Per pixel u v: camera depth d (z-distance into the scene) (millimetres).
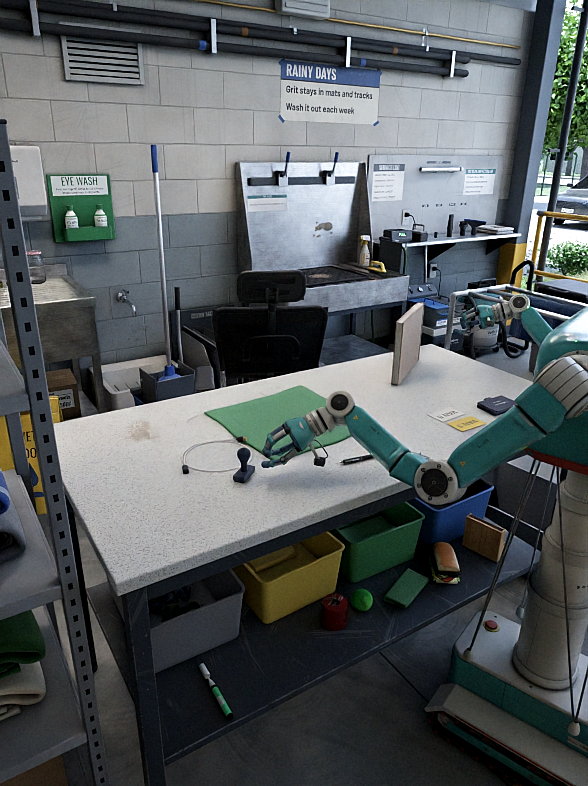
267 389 1909
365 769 1658
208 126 3567
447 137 4590
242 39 3504
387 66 4023
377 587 1869
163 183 3535
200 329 3967
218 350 2313
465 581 1902
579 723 1546
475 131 4724
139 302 3700
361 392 1899
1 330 1317
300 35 3625
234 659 1599
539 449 1300
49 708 1277
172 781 1618
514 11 4534
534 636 1606
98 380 3100
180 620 1518
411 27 4094
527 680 1650
